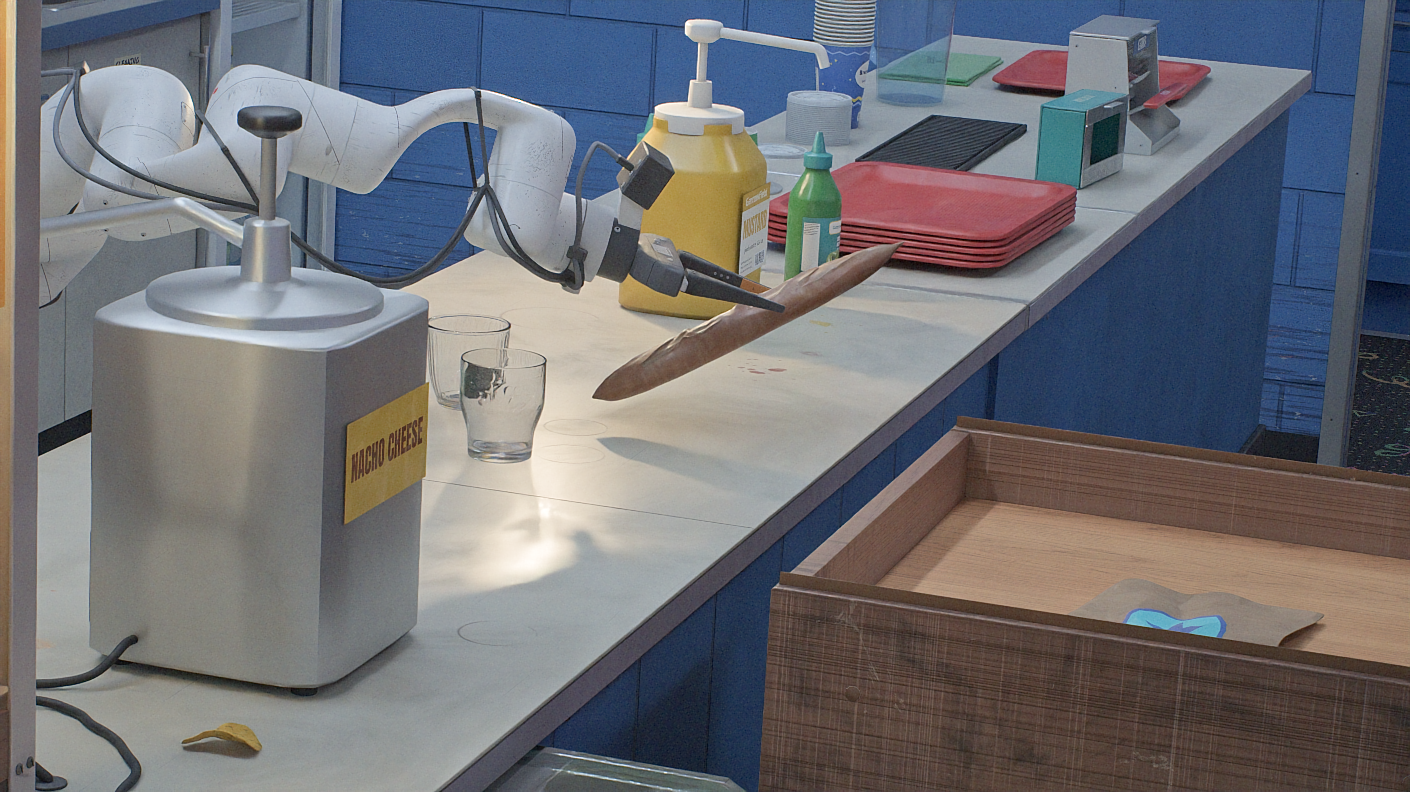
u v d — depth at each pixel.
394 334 2.514
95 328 2.479
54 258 3.287
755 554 3.007
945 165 4.763
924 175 4.465
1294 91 5.773
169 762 2.354
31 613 2.220
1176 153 5.032
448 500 3.025
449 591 2.767
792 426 3.347
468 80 7.543
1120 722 2.521
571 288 3.240
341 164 3.114
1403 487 2.973
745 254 3.784
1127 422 4.850
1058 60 5.843
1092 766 2.535
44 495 2.969
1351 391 7.140
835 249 3.941
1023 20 7.115
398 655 2.603
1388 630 2.774
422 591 2.763
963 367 3.686
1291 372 7.096
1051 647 2.525
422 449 2.595
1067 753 2.539
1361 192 6.967
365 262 7.720
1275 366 7.104
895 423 3.430
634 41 7.399
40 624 2.627
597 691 2.637
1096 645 2.514
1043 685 2.534
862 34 5.024
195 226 3.105
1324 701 2.467
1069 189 4.392
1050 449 3.060
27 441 2.185
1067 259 4.223
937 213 4.269
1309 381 7.088
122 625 2.517
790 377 3.543
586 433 3.277
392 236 7.684
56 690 2.483
